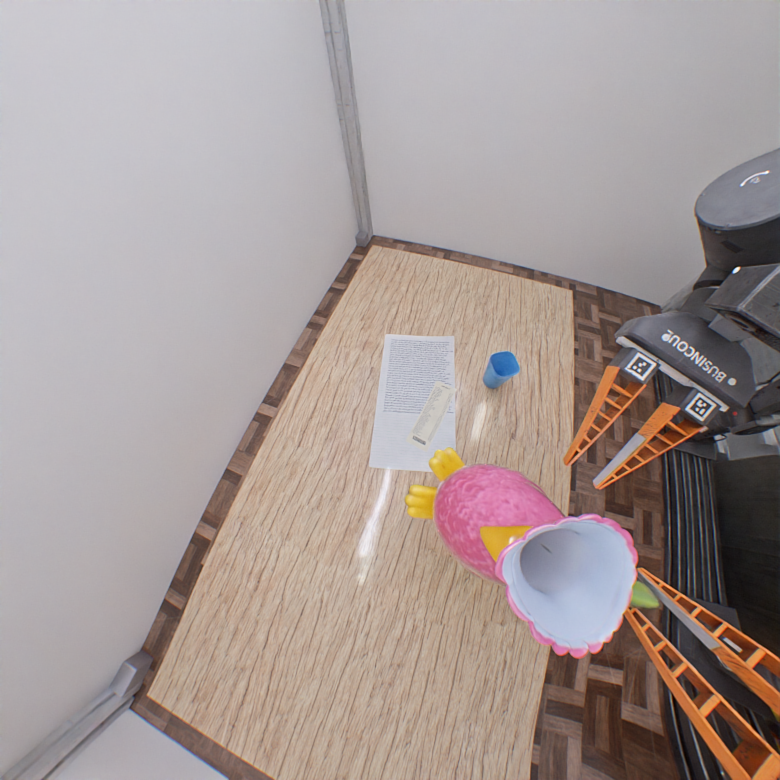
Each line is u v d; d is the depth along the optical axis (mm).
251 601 427
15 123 158
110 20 182
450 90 471
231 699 351
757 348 913
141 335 306
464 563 241
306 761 316
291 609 424
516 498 233
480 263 825
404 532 485
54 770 277
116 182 224
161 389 355
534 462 542
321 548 472
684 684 323
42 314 198
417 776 309
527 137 506
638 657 369
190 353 390
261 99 350
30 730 265
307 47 383
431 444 562
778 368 817
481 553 218
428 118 533
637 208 545
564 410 594
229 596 429
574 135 470
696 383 180
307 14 351
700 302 168
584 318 722
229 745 323
